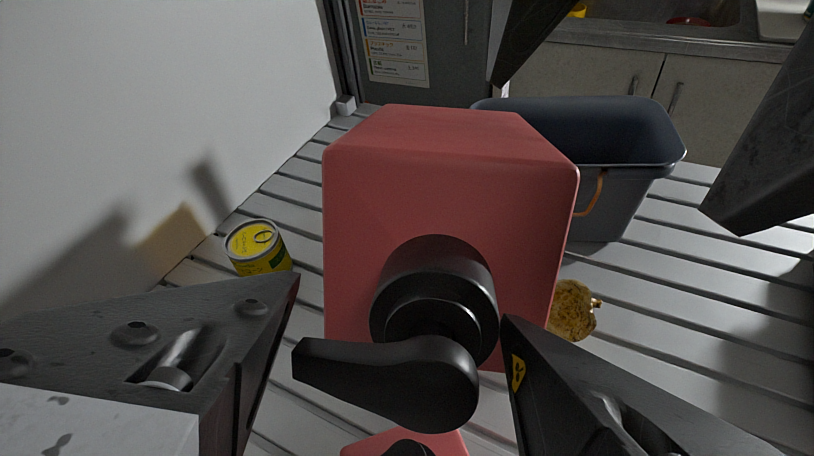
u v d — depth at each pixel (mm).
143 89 471
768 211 55
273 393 437
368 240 133
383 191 128
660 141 450
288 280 101
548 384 84
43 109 395
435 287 105
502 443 394
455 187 126
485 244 127
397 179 127
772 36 882
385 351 89
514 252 129
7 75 366
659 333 439
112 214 479
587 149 530
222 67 553
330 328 152
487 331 109
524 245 129
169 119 508
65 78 404
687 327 451
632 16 1342
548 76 1128
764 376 400
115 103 449
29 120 388
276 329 87
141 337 59
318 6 679
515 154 129
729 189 57
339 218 135
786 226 523
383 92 1386
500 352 145
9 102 372
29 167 398
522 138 156
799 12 942
